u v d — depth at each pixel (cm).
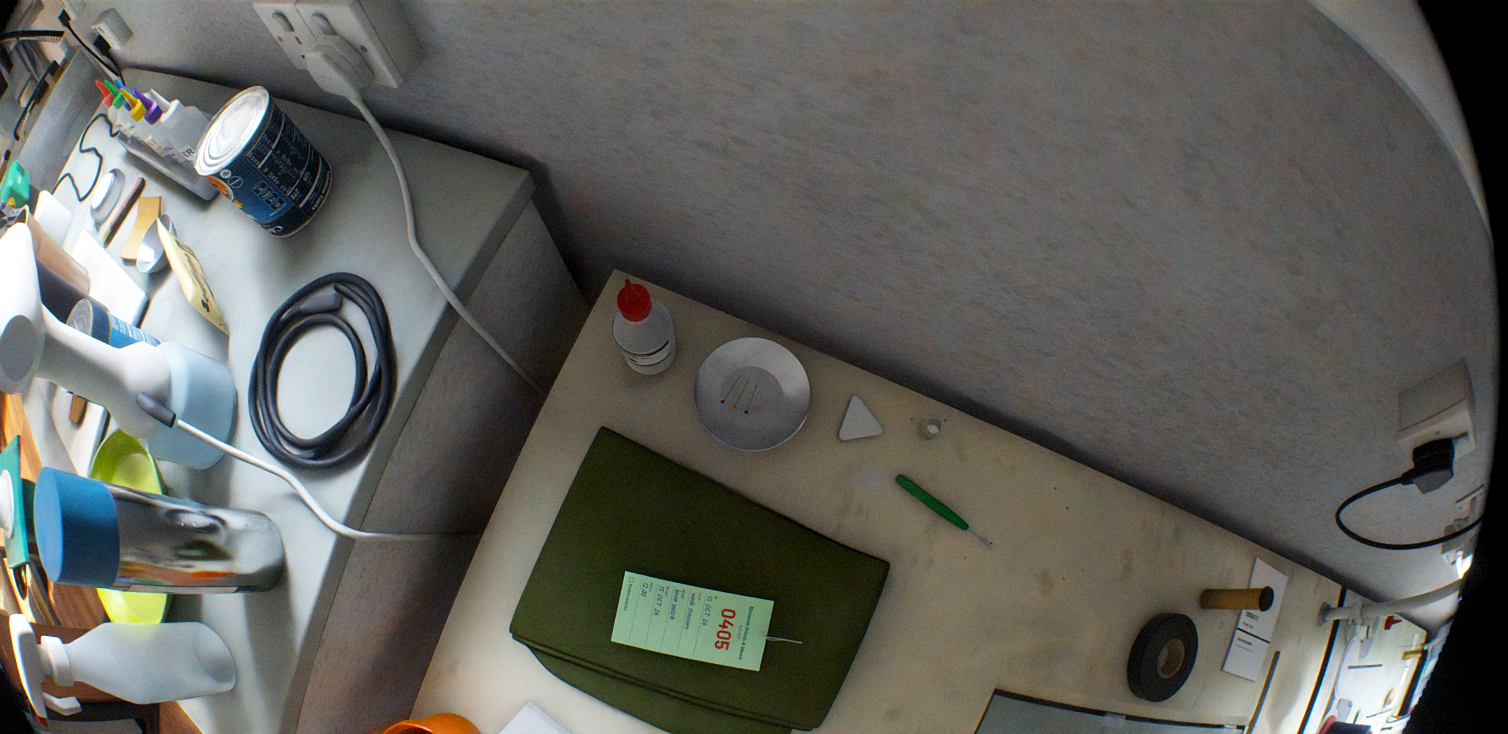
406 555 43.8
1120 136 18.9
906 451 49.2
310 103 49.5
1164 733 38.6
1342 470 26.1
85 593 98.4
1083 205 23.7
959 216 29.5
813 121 27.9
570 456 48.9
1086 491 47.8
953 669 43.0
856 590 43.2
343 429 34.1
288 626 30.5
